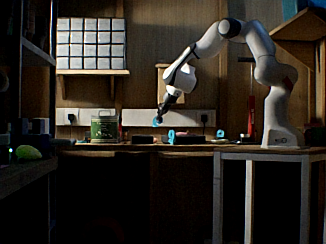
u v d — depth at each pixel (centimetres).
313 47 346.7
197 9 348.1
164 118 343.2
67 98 344.6
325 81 317.6
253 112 308.1
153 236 298.5
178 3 347.6
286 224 350.2
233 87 348.9
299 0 274.5
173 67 293.1
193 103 347.9
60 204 344.3
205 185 348.1
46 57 260.3
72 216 344.6
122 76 342.2
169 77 292.8
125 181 346.0
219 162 258.1
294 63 350.6
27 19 241.4
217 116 348.5
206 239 319.7
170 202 347.2
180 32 347.6
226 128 344.8
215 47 286.2
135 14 346.5
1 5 207.0
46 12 344.1
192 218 347.7
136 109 342.5
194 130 347.9
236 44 349.0
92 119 299.8
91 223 313.0
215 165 259.2
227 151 256.1
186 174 347.6
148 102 346.7
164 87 328.6
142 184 346.5
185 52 290.8
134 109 342.4
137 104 346.4
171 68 293.7
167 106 311.6
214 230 259.1
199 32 348.1
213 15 348.5
